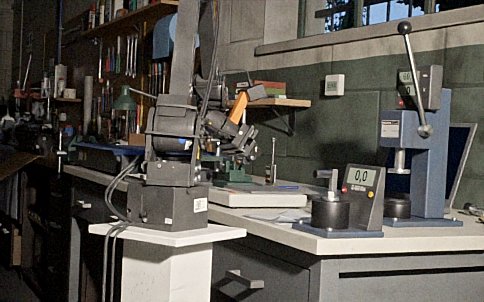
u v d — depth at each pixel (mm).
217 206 1781
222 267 1737
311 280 1372
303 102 2714
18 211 5056
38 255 4917
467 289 1550
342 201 1380
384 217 1606
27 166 4996
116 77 5086
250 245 1605
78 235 3165
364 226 1365
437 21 2110
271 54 3070
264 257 1547
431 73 1568
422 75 1591
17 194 5116
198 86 1672
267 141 3077
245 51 3296
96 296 3397
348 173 1453
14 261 5018
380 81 2382
